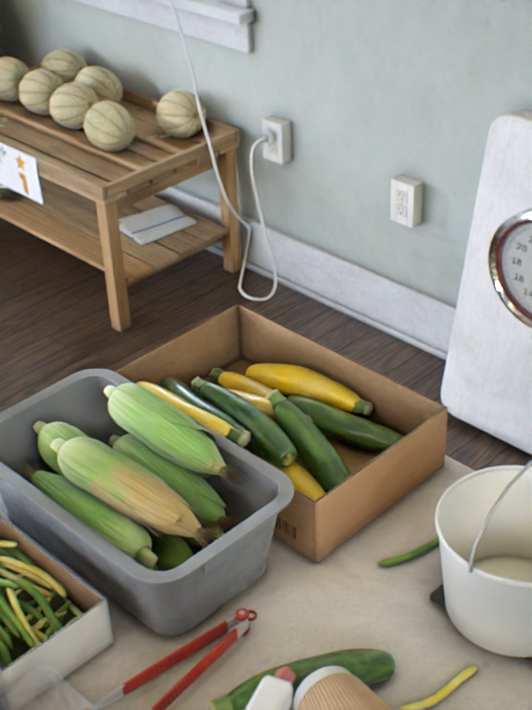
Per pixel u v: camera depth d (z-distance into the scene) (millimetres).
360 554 1461
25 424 1531
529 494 1378
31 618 1347
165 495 1349
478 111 2723
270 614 1382
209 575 1326
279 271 3481
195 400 1603
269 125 3203
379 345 3190
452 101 2766
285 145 3213
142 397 1470
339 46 2949
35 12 3852
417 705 1251
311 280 3392
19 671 1251
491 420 2800
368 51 2887
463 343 2800
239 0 3108
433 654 1322
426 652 1325
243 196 3481
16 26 3969
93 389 1589
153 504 1344
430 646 1332
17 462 1537
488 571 1407
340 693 1173
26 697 1276
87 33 3695
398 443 1483
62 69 3613
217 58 3301
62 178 3147
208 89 3387
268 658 1326
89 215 3567
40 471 1455
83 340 3266
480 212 2669
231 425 1550
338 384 1666
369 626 1361
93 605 1342
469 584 1258
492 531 1406
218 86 3350
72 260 3654
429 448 1546
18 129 3467
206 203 3597
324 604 1392
